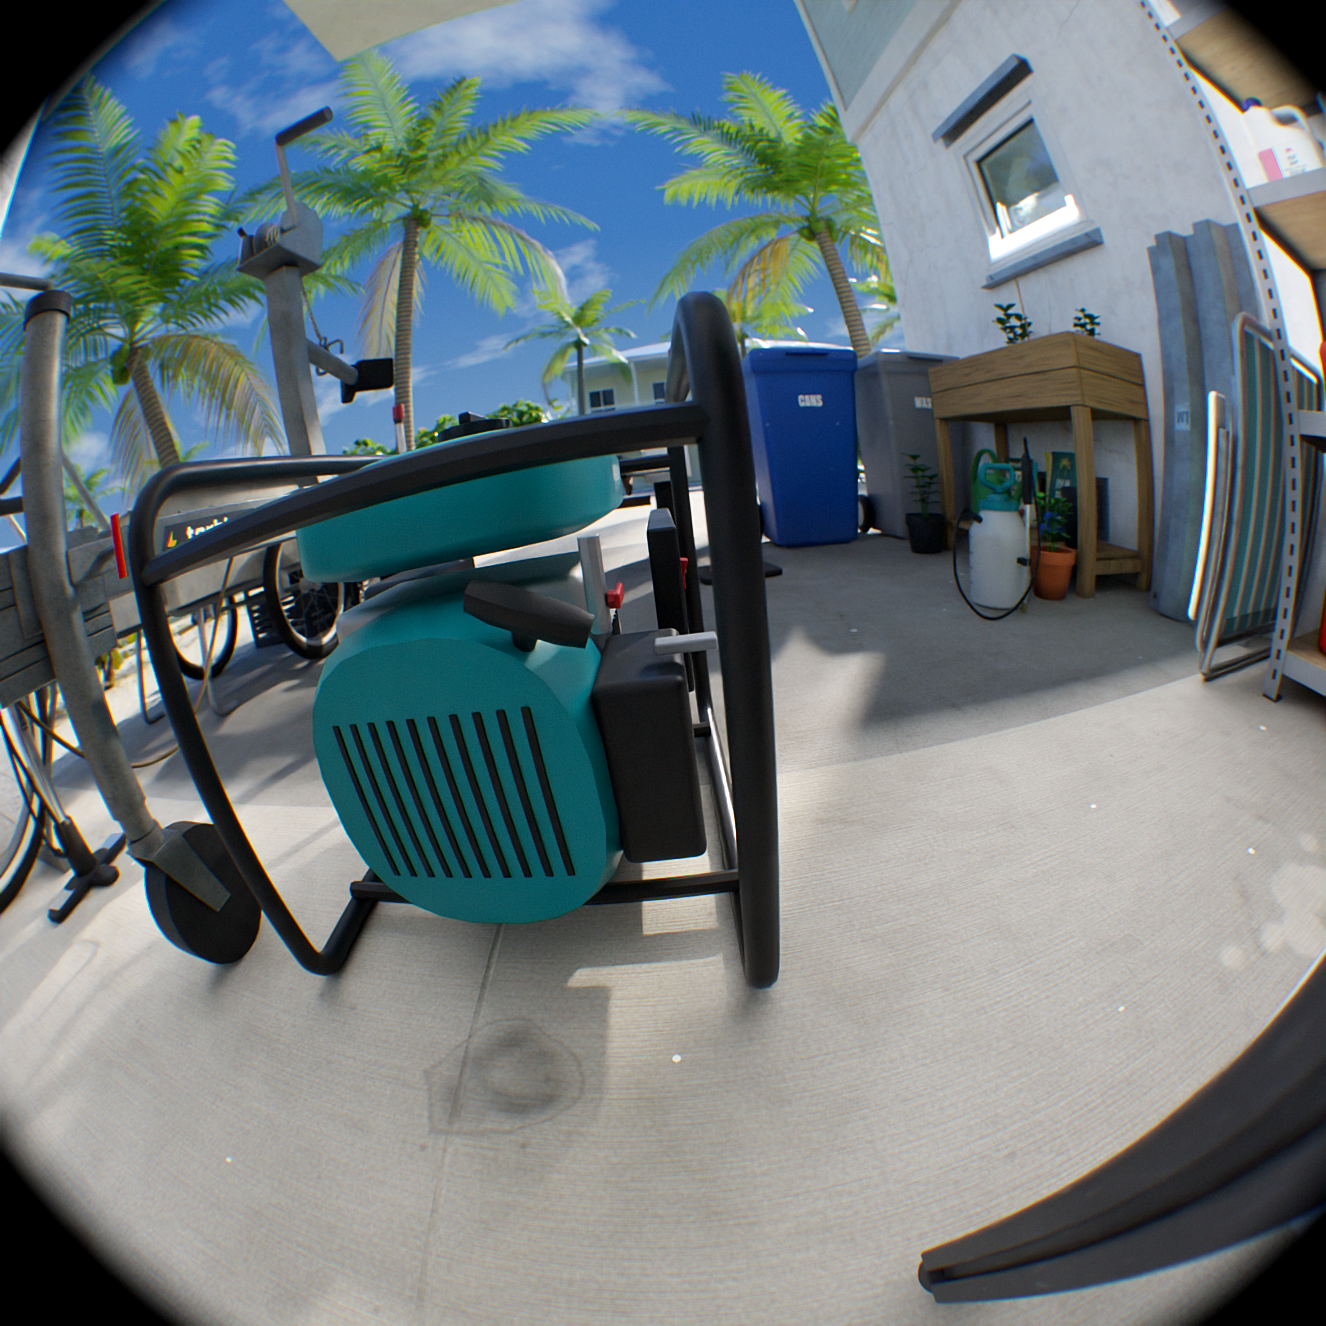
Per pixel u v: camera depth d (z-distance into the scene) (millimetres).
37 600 165
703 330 202
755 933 302
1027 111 799
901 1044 274
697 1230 159
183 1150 105
